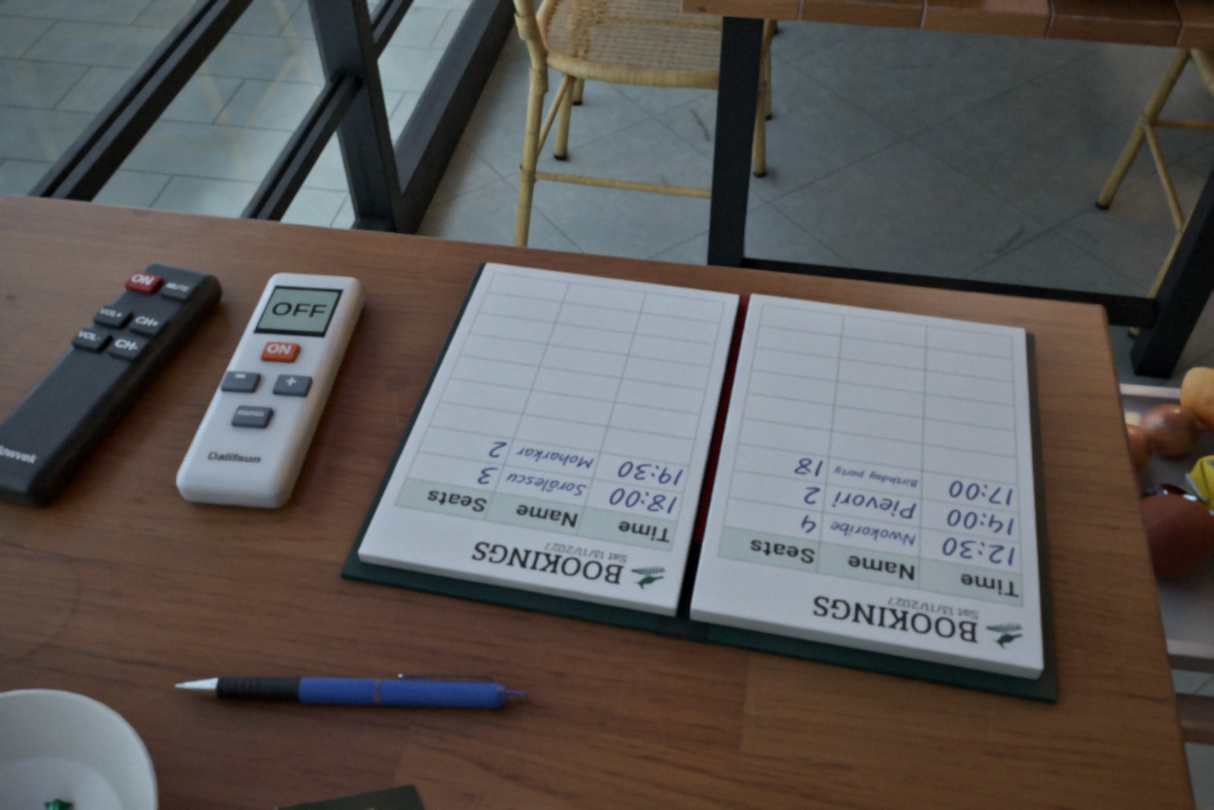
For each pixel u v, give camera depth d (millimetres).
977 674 453
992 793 424
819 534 491
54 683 463
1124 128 2515
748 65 1693
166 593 492
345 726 447
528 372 565
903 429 532
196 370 586
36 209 684
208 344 600
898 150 2473
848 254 2233
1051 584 487
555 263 640
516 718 448
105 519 520
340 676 462
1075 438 543
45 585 496
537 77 1925
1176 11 1365
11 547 510
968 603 466
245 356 565
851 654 461
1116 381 570
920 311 607
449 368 568
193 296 598
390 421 559
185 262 647
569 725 446
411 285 629
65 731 415
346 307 591
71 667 468
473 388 558
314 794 428
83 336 574
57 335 607
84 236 665
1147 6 1374
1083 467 531
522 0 1823
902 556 482
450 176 2437
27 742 417
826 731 442
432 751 439
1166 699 449
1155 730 440
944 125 2536
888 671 456
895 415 538
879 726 443
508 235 2293
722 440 541
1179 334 1907
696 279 629
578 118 2582
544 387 558
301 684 449
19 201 690
